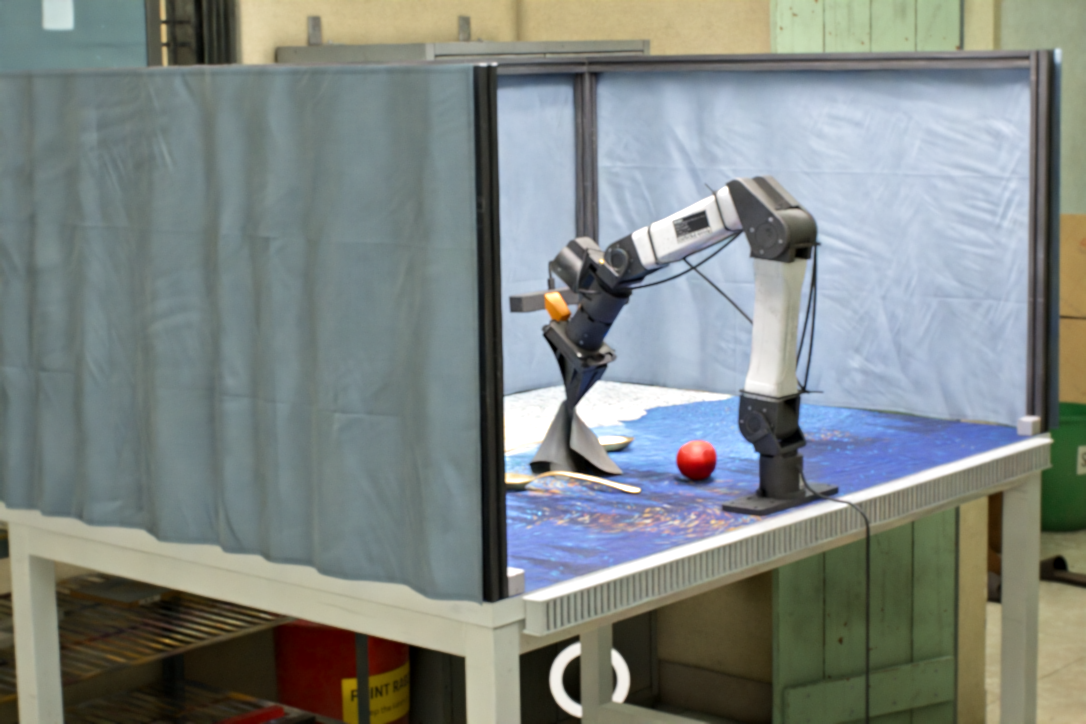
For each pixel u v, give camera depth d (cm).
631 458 332.8
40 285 293.5
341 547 259.3
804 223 292.7
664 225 301.7
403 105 245.3
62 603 406.8
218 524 278.1
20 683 314.9
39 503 301.8
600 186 405.5
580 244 311.4
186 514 279.7
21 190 295.5
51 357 294.5
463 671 430.5
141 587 391.1
